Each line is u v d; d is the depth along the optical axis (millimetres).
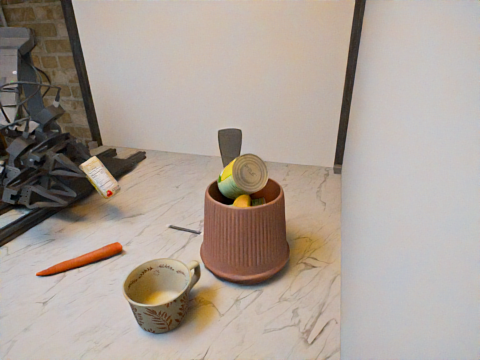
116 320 536
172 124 1288
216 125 1231
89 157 786
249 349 484
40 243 744
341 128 1066
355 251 441
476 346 100
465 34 140
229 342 495
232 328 519
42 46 1558
